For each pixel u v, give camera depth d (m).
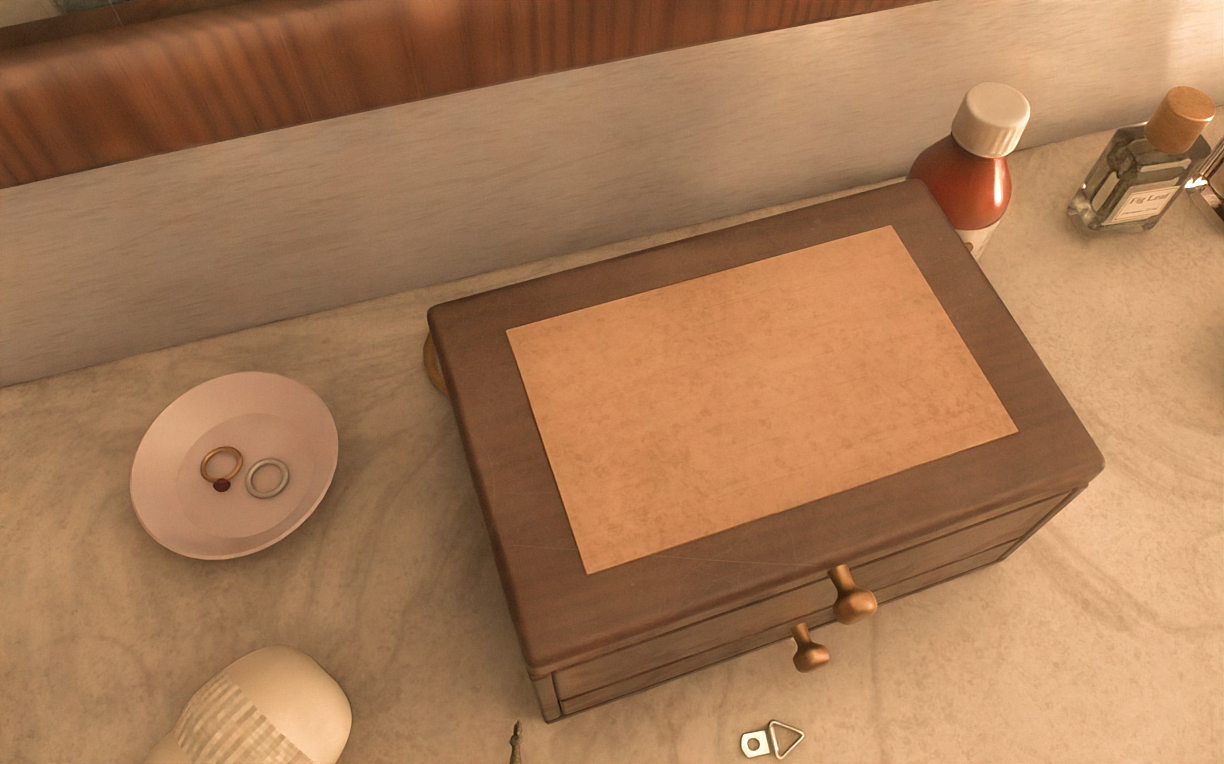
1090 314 0.535
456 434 0.488
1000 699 0.422
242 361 0.508
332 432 0.462
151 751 0.366
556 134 0.493
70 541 0.453
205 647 0.428
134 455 0.454
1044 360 0.518
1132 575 0.454
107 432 0.485
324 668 0.425
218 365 0.507
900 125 0.574
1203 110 0.482
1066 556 0.458
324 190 0.476
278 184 0.463
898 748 0.411
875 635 0.437
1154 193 0.527
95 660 0.424
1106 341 0.525
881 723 0.416
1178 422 0.499
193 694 0.417
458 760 0.406
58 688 0.417
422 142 0.469
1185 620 0.442
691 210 0.585
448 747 0.408
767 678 0.426
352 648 0.430
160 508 0.448
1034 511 0.377
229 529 0.452
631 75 0.473
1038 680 0.427
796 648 0.433
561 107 0.477
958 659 0.432
